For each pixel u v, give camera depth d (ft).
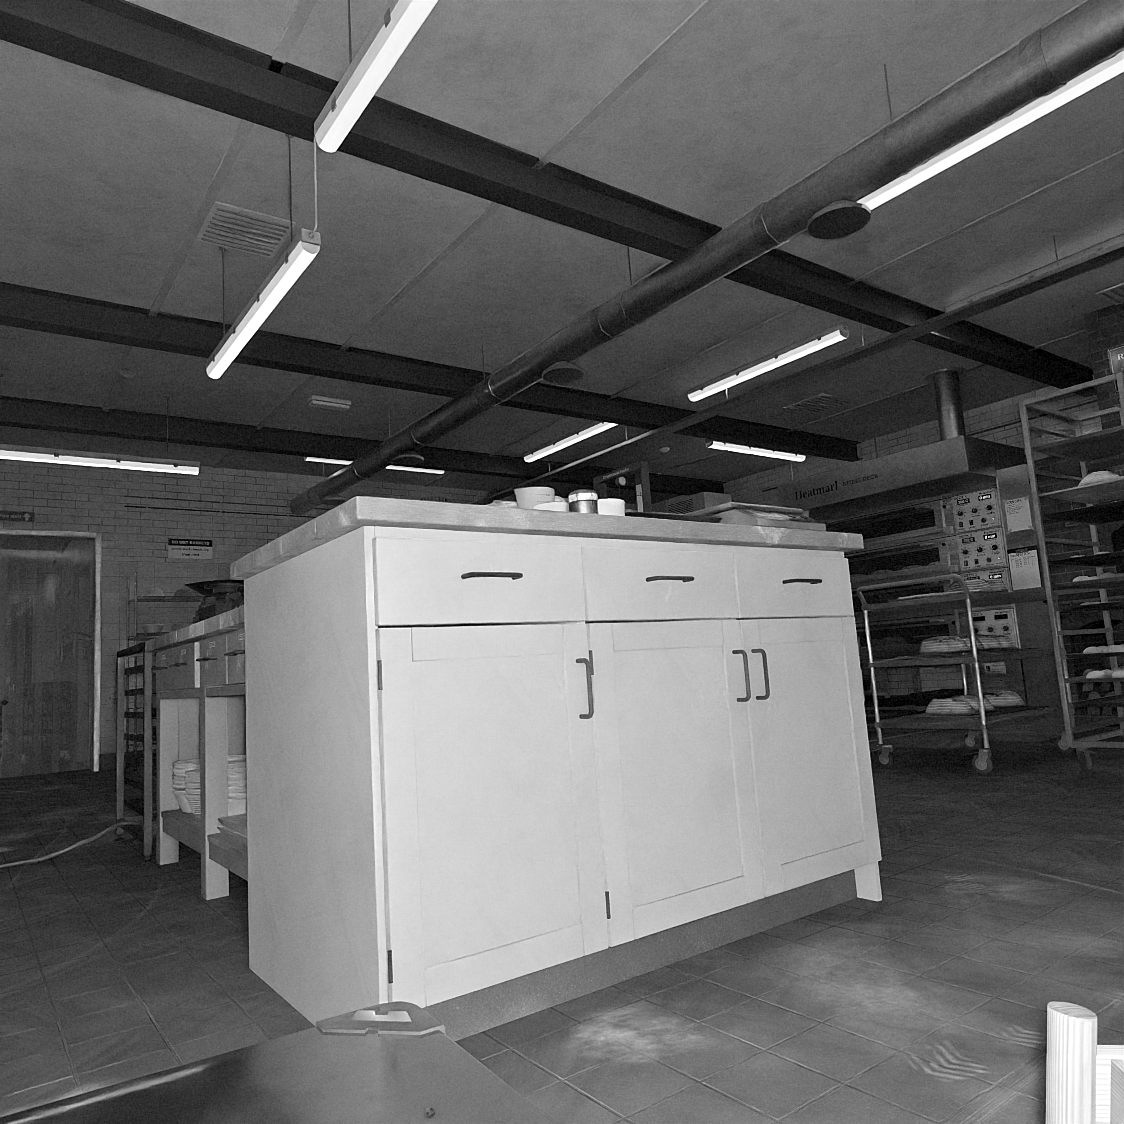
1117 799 10.680
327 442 25.753
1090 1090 2.071
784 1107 3.892
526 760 5.105
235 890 8.853
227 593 8.675
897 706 23.989
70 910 8.456
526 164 12.600
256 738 6.332
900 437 29.454
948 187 14.054
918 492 23.174
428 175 11.697
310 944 5.270
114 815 15.213
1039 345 21.828
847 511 25.018
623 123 11.856
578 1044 4.686
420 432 21.358
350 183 12.857
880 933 6.201
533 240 14.903
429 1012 4.761
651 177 13.212
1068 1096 2.078
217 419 23.525
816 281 16.752
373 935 4.491
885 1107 3.837
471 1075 2.006
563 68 10.697
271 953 5.903
